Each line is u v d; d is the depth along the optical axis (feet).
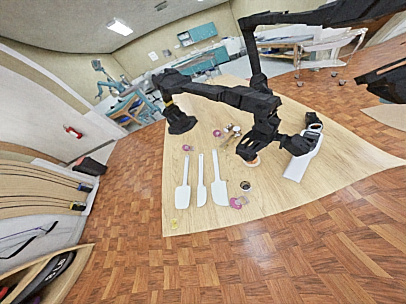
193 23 12.425
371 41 6.378
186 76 1.181
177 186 1.415
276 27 8.468
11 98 4.990
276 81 7.080
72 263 2.895
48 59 5.656
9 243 2.762
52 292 2.610
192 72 16.427
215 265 2.122
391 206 1.770
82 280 2.684
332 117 3.777
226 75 3.882
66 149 8.867
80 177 5.259
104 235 3.517
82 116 7.031
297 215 2.350
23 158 3.467
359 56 6.055
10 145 6.932
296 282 1.574
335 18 0.600
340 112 3.769
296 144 0.696
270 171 1.151
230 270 1.967
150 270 2.355
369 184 2.088
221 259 2.191
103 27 6.467
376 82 0.598
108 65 11.940
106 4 5.024
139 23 8.492
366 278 1.459
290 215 2.410
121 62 14.557
